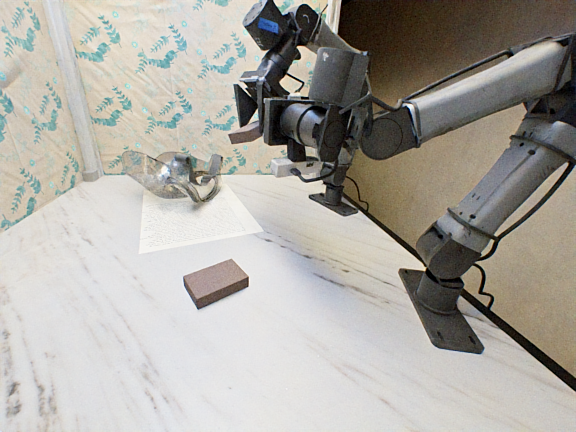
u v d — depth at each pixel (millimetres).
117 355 334
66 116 835
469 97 300
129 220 676
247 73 542
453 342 376
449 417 293
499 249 1390
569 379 349
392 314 432
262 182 1056
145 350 343
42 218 654
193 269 506
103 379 305
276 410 287
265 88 507
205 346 354
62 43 784
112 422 267
